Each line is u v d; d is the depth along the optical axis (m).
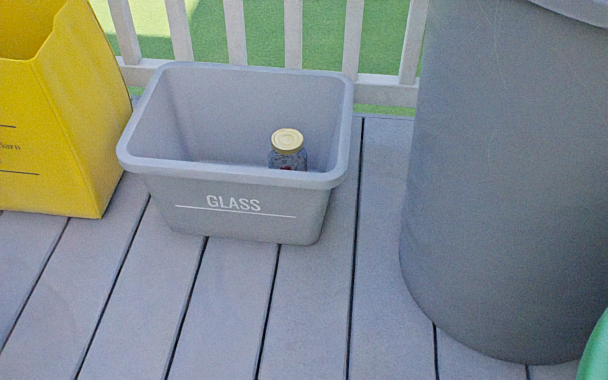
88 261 1.078
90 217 1.135
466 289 0.837
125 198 1.189
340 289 1.029
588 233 0.637
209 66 1.104
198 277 1.050
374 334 0.966
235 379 0.914
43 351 0.951
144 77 1.280
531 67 0.535
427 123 0.750
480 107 0.618
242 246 1.098
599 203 0.597
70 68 0.972
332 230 1.124
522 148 0.601
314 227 1.040
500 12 0.533
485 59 0.578
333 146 1.095
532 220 0.660
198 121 1.189
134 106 1.401
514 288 0.767
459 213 0.749
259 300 1.015
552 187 0.610
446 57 0.646
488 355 0.929
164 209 1.052
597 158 0.556
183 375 0.919
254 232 1.077
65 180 1.045
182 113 1.173
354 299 1.016
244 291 1.028
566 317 0.784
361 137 1.418
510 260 0.731
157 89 1.071
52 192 1.076
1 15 1.075
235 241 1.107
